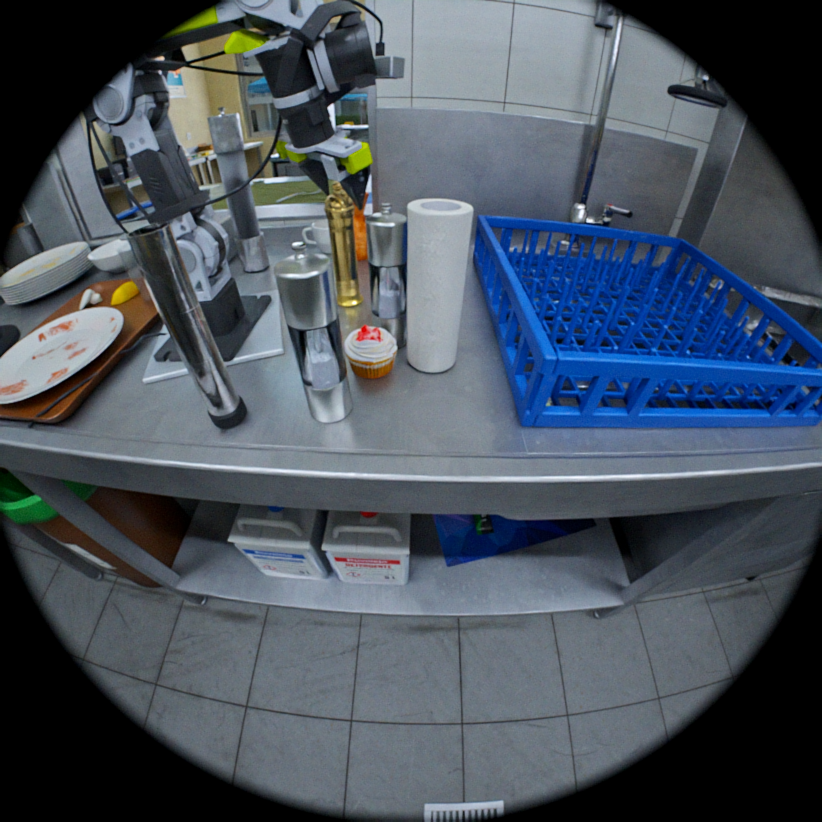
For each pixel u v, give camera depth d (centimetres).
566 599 81.9
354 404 39.9
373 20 51.6
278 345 46.9
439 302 37.2
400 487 30.7
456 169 69.2
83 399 38.4
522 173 69.0
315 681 81.5
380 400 40.5
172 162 33.5
